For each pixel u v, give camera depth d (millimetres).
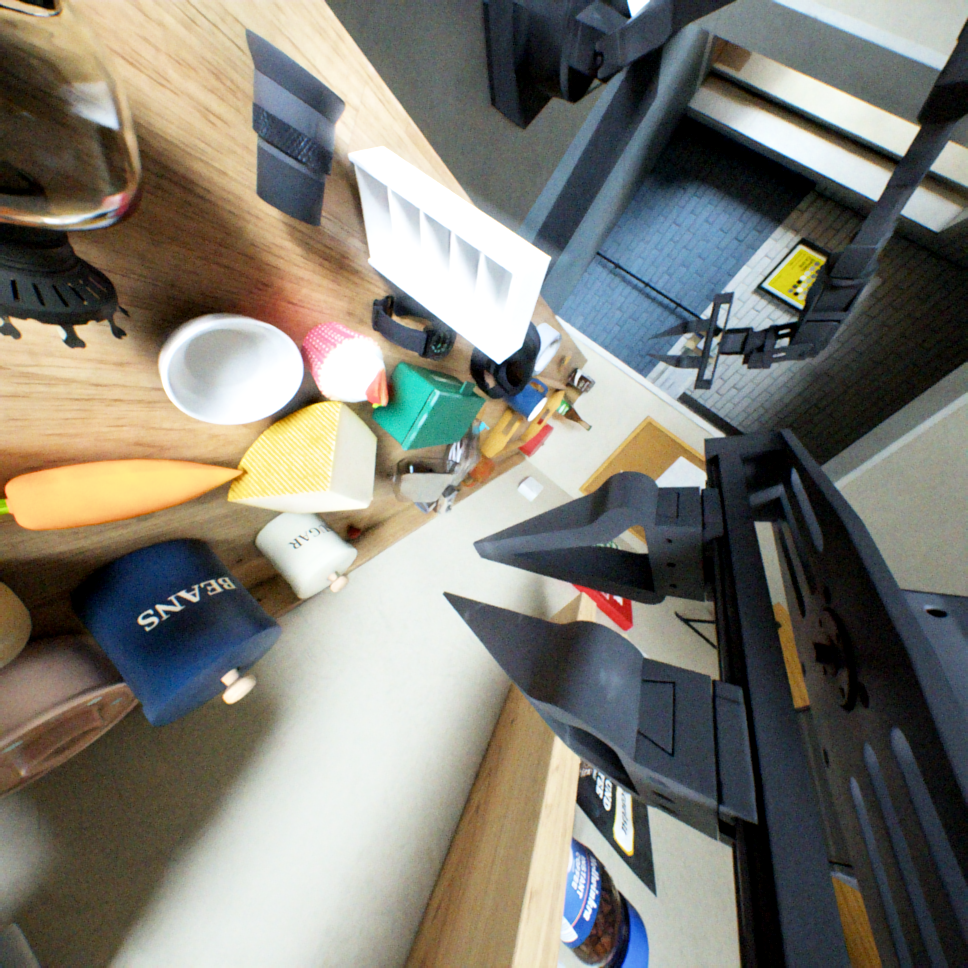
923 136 257
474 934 263
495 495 1197
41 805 267
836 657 65
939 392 1133
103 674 254
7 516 185
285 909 293
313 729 400
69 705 226
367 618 550
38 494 168
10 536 193
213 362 209
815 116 2119
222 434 258
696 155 2546
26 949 208
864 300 2362
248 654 277
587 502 114
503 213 558
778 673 57
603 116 1702
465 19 320
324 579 396
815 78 1113
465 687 554
